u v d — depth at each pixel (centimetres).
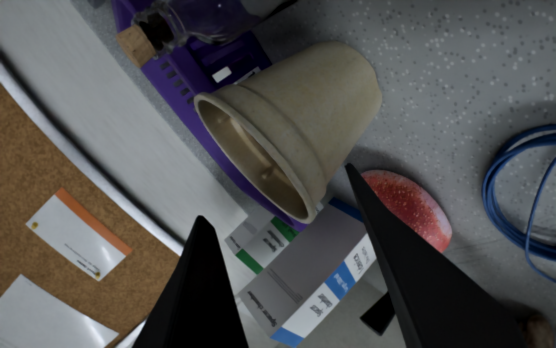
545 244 10.2
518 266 13.2
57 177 28.6
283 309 24.7
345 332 58.0
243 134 17.5
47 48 24.5
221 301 10.4
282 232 36.2
